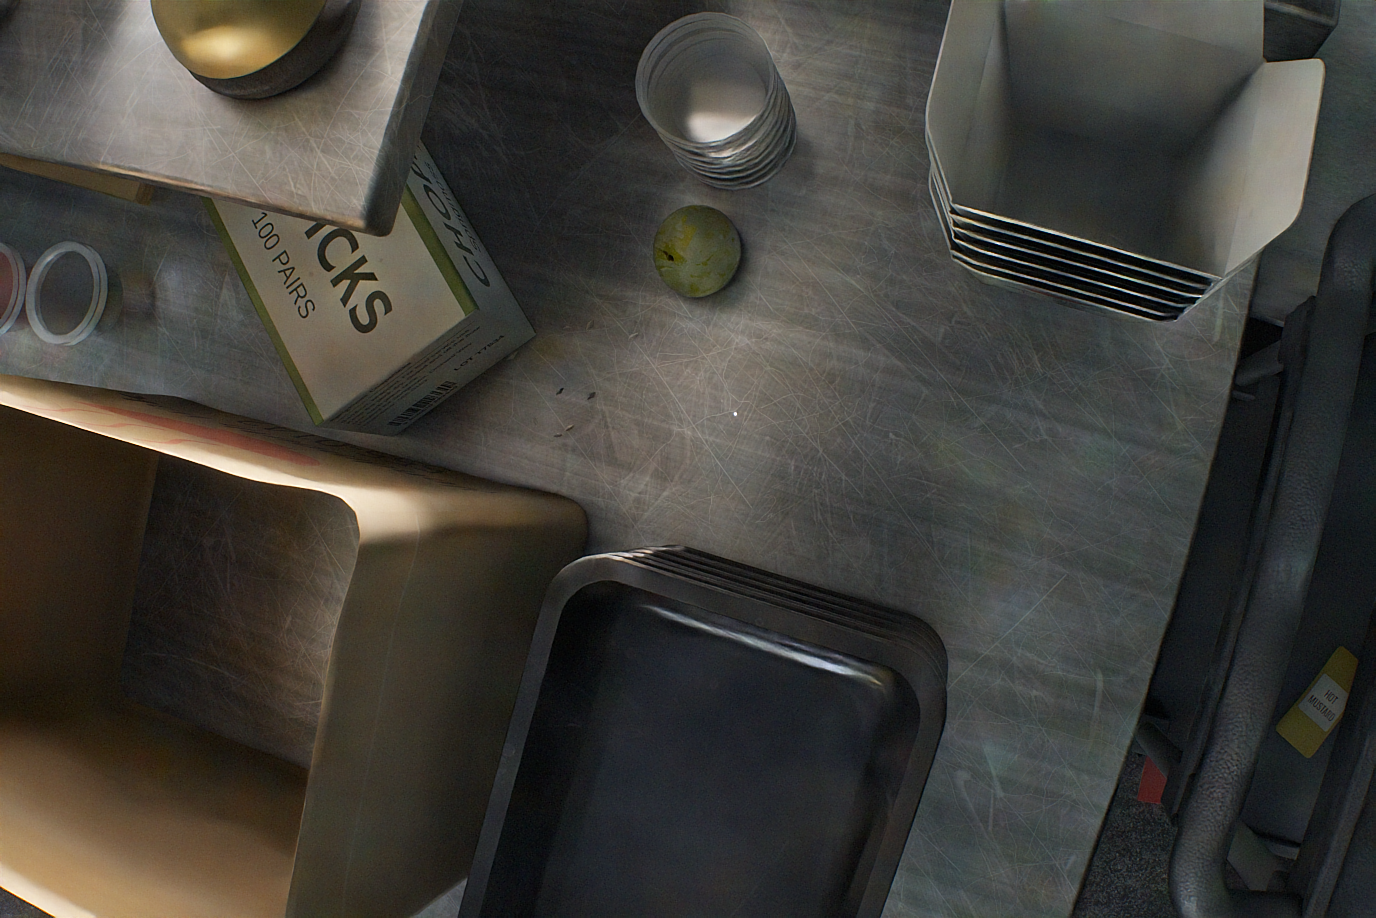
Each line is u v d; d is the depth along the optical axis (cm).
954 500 57.2
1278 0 46.5
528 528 52.5
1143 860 132.4
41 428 58.3
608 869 48.7
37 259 71.9
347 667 38.8
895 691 45.3
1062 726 55.3
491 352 61.2
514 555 51.5
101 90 45.2
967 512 57.0
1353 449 84.1
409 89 41.9
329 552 65.3
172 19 39.3
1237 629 85.9
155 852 48.7
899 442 57.9
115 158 44.8
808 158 59.7
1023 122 48.2
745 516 59.7
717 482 60.1
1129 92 42.6
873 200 58.7
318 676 65.2
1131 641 54.7
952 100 36.9
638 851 48.4
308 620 65.5
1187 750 88.0
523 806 46.1
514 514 51.2
